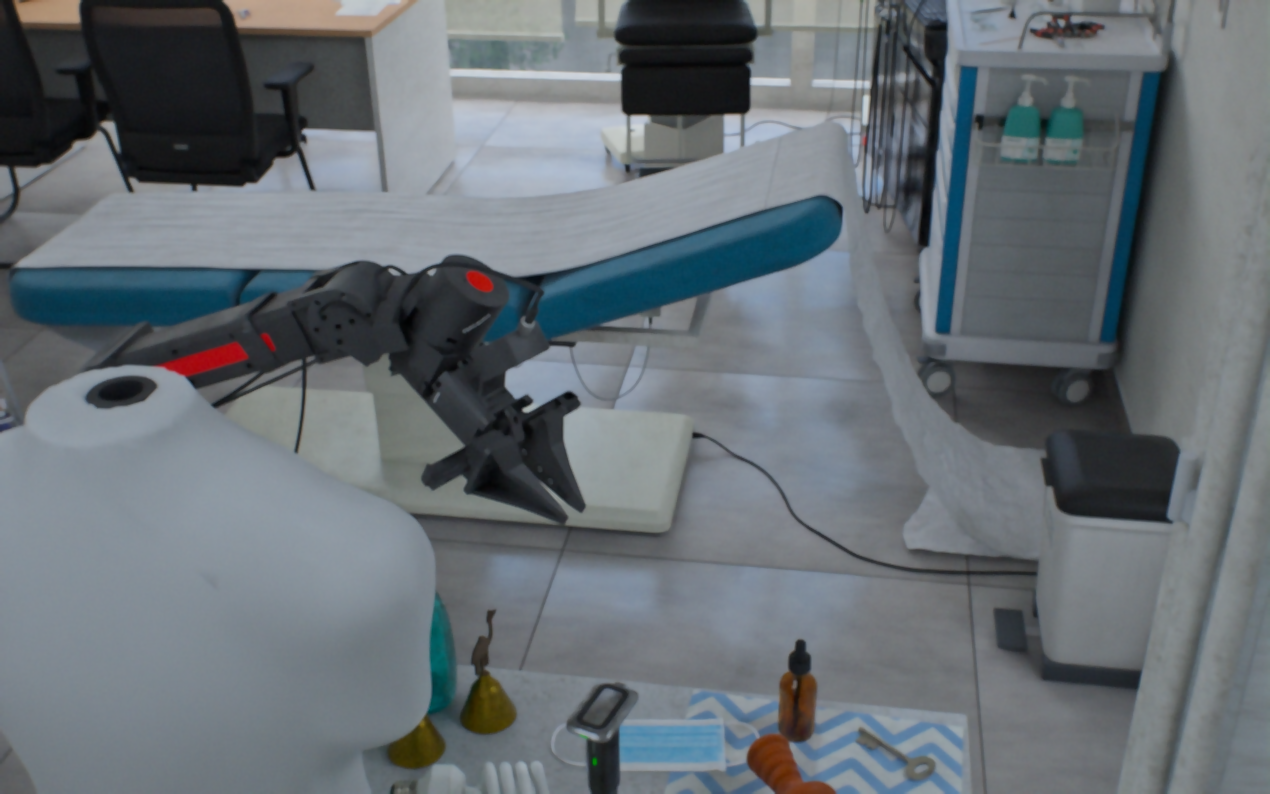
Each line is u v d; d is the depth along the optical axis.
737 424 3.753
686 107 4.679
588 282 2.942
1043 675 2.818
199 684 0.992
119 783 1.041
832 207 2.847
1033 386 3.907
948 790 1.349
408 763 1.388
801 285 4.531
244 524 0.972
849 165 3.208
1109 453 2.722
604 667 2.888
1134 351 3.596
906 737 1.414
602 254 3.039
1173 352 3.168
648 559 3.219
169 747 1.014
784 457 3.600
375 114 4.734
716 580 3.143
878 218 5.026
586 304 2.933
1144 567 2.648
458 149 5.781
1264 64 2.598
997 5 3.774
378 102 4.711
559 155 5.692
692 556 3.226
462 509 3.330
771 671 2.867
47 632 0.987
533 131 5.969
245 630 0.986
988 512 3.318
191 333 1.171
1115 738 2.677
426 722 1.391
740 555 3.225
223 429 1.011
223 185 4.424
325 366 4.096
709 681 2.843
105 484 0.953
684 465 3.499
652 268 2.883
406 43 4.954
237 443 1.007
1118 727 2.703
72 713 1.008
